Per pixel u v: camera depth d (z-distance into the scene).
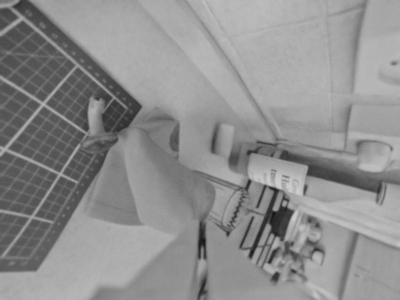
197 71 0.271
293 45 0.174
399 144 0.172
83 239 0.188
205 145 0.317
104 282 0.216
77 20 0.145
